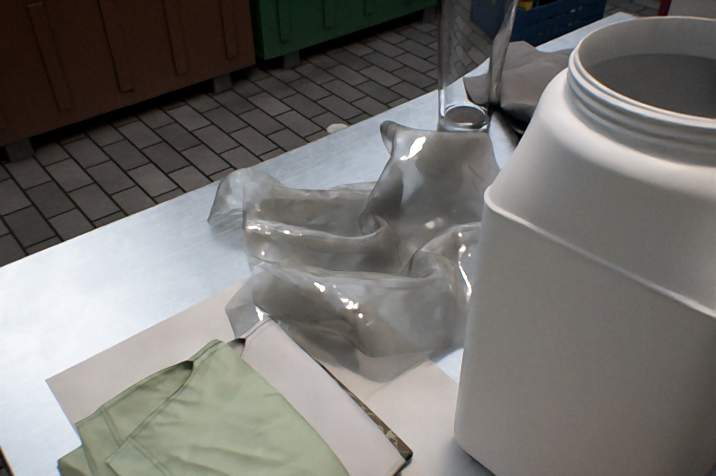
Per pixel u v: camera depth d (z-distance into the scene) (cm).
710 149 27.4
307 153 78.2
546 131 31.8
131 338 56.3
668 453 33.9
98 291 60.7
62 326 57.5
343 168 75.7
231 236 66.5
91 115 249.5
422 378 52.6
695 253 28.5
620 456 36.1
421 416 49.9
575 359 35.3
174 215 69.3
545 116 32.2
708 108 38.7
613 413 35.1
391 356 54.3
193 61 265.4
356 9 303.6
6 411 51.0
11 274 62.6
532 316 36.1
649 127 27.9
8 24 218.6
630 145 28.9
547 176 31.9
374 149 78.7
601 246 31.0
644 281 30.3
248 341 51.5
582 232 31.4
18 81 228.4
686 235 28.4
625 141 29.0
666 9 111.2
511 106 81.4
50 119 240.8
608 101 28.8
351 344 55.3
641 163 28.2
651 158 28.2
